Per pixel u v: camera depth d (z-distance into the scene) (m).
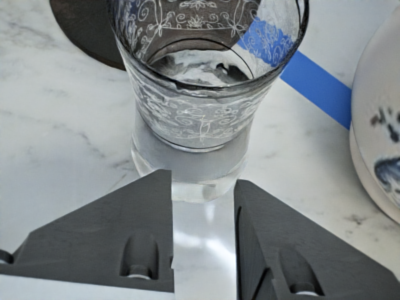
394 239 0.294
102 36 0.323
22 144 0.301
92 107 0.313
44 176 0.294
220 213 0.293
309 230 0.129
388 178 0.240
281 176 0.304
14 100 0.311
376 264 0.117
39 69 0.321
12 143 0.301
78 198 0.291
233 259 0.283
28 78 0.318
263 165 0.306
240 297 0.132
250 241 0.127
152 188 0.139
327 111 0.323
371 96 0.239
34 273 0.093
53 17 0.336
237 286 0.135
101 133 0.307
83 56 0.326
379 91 0.233
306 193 0.301
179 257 0.282
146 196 0.133
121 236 0.111
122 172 0.298
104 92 0.317
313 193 0.301
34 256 0.098
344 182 0.305
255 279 0.117
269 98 0.324
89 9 0.330
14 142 0.301
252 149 0.310
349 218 0.297
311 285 0.103
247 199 0.142
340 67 0.337
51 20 0.335
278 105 0.322
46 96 0.314
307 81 0.330
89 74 0.322
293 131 0.316
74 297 0.087
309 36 0.344
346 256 0.119
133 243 0.111
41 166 0.296
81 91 0.317
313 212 0.297
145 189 0.137
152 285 0.095
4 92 0.313
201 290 0.276
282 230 0.127
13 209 0.286
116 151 0.303
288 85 0.328
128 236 0.111
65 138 0.304
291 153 0.310
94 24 0.326
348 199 0.301
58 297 0.087
